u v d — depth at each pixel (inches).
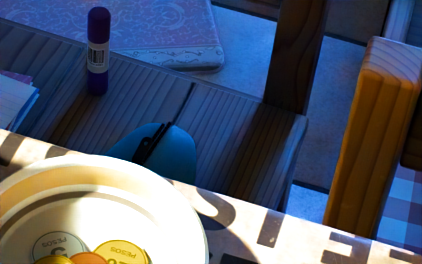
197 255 16.69
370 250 18.06
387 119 22.58
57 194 17.85
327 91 66.21
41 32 42.01
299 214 59.06
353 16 71.61
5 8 67.91
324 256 17.88
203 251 16.65
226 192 35.96
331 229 18.37
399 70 22.07
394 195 36.74
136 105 38.43
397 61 22.26
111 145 36.96
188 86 39.39
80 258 16.89
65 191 17.90
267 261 17.72
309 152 62.43
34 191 17.66
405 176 37.41
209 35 67.88
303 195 60.06
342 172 24.01
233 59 67.44
